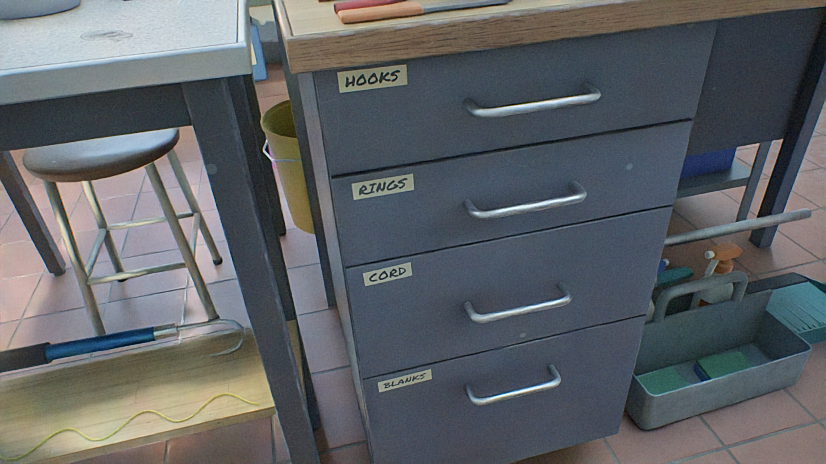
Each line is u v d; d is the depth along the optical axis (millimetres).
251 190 559
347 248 620
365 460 1042
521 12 496
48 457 729
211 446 1084
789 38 1218
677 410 1053
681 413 1063
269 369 683
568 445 948
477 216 602
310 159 1177
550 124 600
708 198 1731
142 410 784
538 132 601
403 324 703
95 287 1514
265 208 810
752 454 1014
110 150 1150
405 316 696
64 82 435
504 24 497
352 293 656
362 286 654
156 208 1847
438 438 847
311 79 554
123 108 489
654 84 605
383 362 730
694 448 1029
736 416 1081
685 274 1345
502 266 692
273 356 674
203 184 1968
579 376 852
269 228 829
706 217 1646
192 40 469
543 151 616
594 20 516
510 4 519
